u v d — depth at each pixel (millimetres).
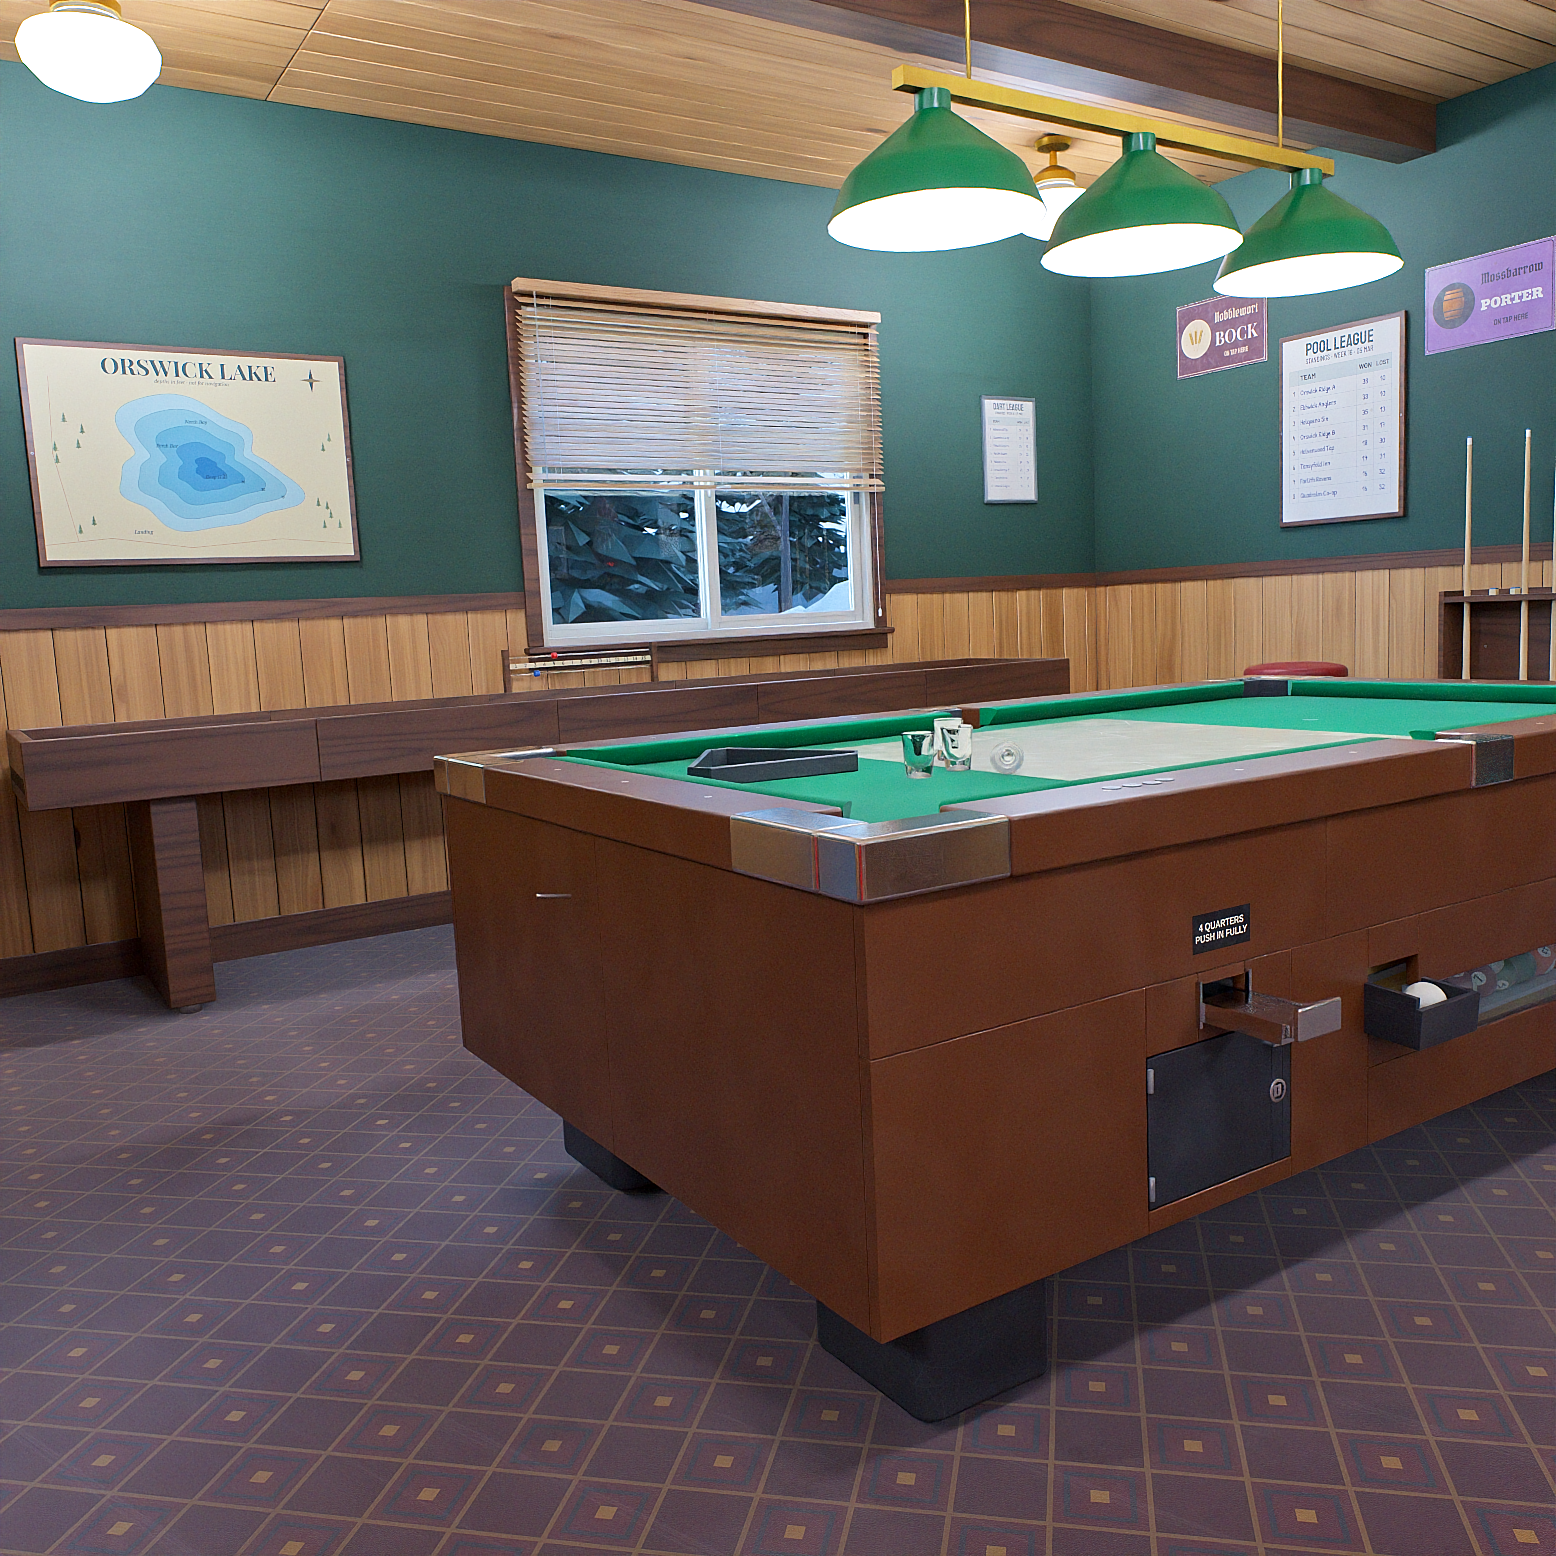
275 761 3758
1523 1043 2144
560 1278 2153
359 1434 1761
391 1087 3089
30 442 3952
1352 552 5214
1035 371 6049
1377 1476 1583
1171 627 6000
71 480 4015
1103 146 5033
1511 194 4575
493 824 2317
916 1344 1664
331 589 4465
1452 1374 1780
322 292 4378
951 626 5901
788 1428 1730
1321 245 2561
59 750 3468
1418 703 3105
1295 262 2867
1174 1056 1695
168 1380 1910
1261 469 5520
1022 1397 1773
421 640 4641
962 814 1520
